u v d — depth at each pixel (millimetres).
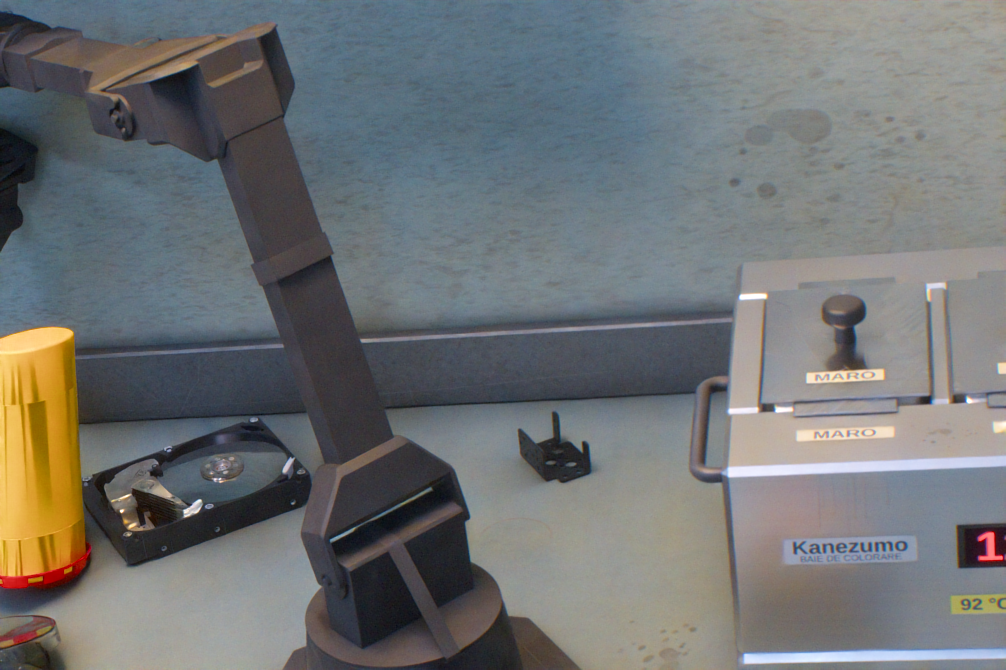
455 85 1941
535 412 2030
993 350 1639
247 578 1916
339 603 1672
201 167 2025
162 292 2089
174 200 2045
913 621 1617
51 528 1924
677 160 1931
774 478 1589
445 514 1672
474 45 1922
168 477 2011
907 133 1879
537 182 1966
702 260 1967
